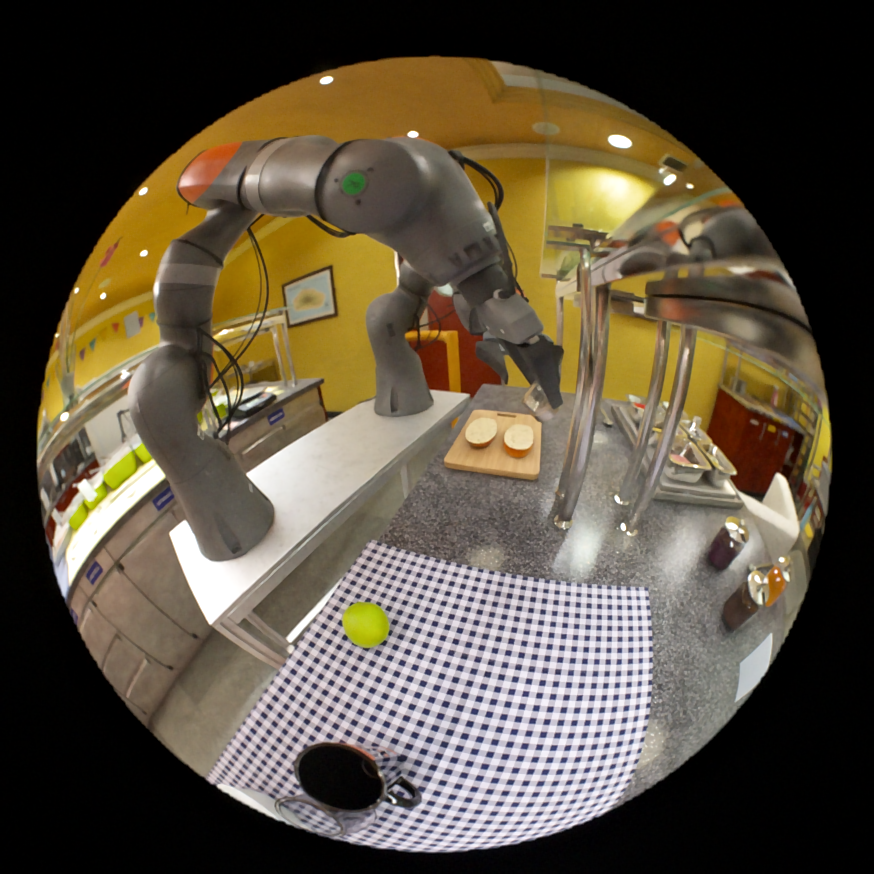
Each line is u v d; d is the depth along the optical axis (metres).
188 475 0.348
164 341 0.290
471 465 0.683
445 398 1.094
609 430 0.828
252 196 0.163
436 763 0.163
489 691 0.253
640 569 0.369
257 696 0.682
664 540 0.406
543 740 0.172
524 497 0.591
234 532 0.432
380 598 0.401
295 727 0.189
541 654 0.289
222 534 0.418
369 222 0.161
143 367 0.237
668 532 0.419
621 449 0.719
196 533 0.398
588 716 0.184
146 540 0.604
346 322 2.618
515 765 0.147
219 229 0.221
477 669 0.285
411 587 0.419
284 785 0.088
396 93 0.408
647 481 0.386
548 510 0.546
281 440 1.426
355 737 0.193
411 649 0.320
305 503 0.586
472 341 2.358
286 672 0.266
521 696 0.238
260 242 2.298
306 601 1.219
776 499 0.506
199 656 0.758
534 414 0.313
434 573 0.441
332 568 1.428
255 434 1.249
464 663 0.295
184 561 0.401
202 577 0.374
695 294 0.104
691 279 0.075
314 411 1.618
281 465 0.743
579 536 0.470
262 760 0.118
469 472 0.691
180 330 0.287
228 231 0.239
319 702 0.234
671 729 0.094
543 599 0.369
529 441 0.708
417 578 0.434
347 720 0.215
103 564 0.363
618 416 0.871
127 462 0.726
